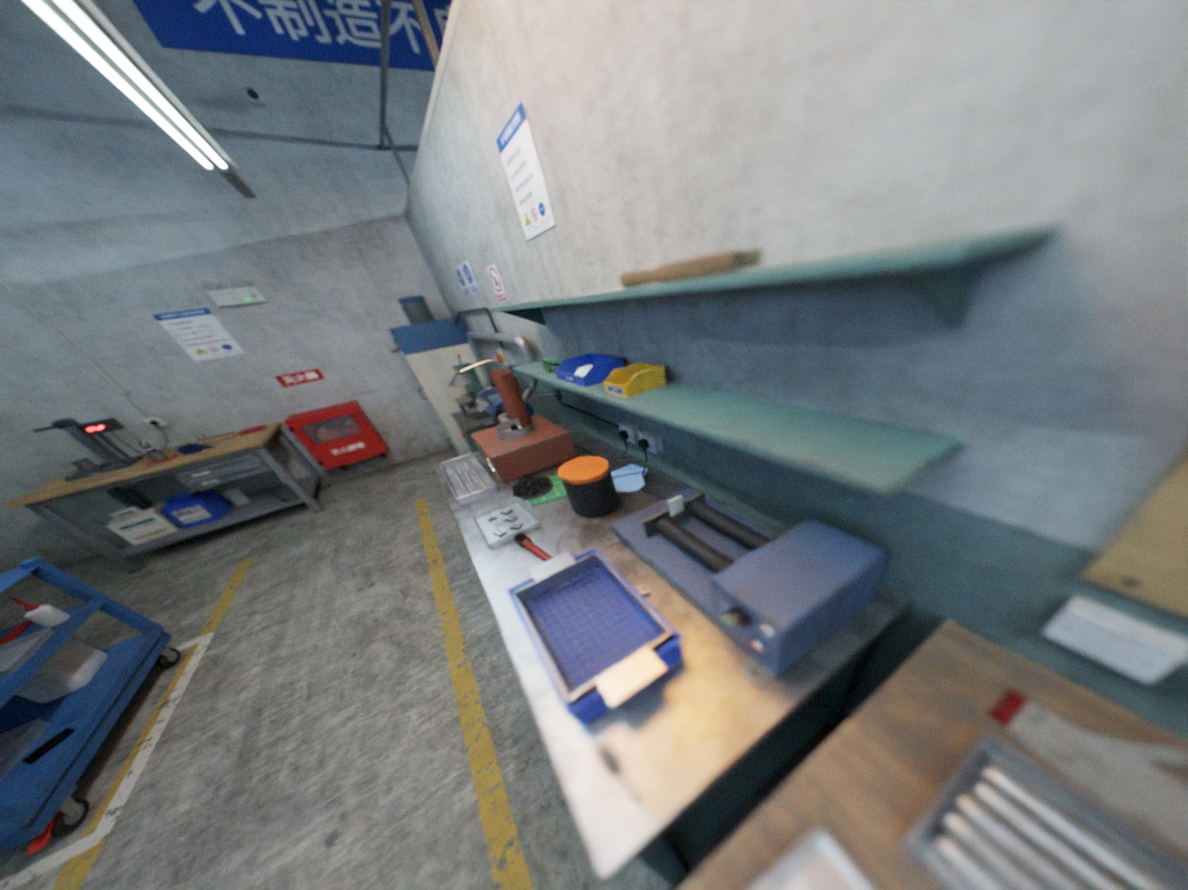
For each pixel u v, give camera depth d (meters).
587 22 0.656
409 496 2.839
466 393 2.959
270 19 2.129
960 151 0.371
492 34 0.890
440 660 1.452
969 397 0.462
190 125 1.351
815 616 0.538
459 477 1.425
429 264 2.903
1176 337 0.321
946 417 0.494
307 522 2.697
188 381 2.580
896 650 0.775
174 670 1.608
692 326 0.809
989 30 0.324
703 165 0.605
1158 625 0.420
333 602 1.857
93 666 1.437
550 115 0.858
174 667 1.623
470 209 1.580
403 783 1.085
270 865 0.960
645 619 0.717
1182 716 0.442
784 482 0.808
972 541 0.543
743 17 0.465
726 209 0.610
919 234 0.427
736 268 0.470
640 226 0.792
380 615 1.725
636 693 0.593
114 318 2.299
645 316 0.931
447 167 1.564
